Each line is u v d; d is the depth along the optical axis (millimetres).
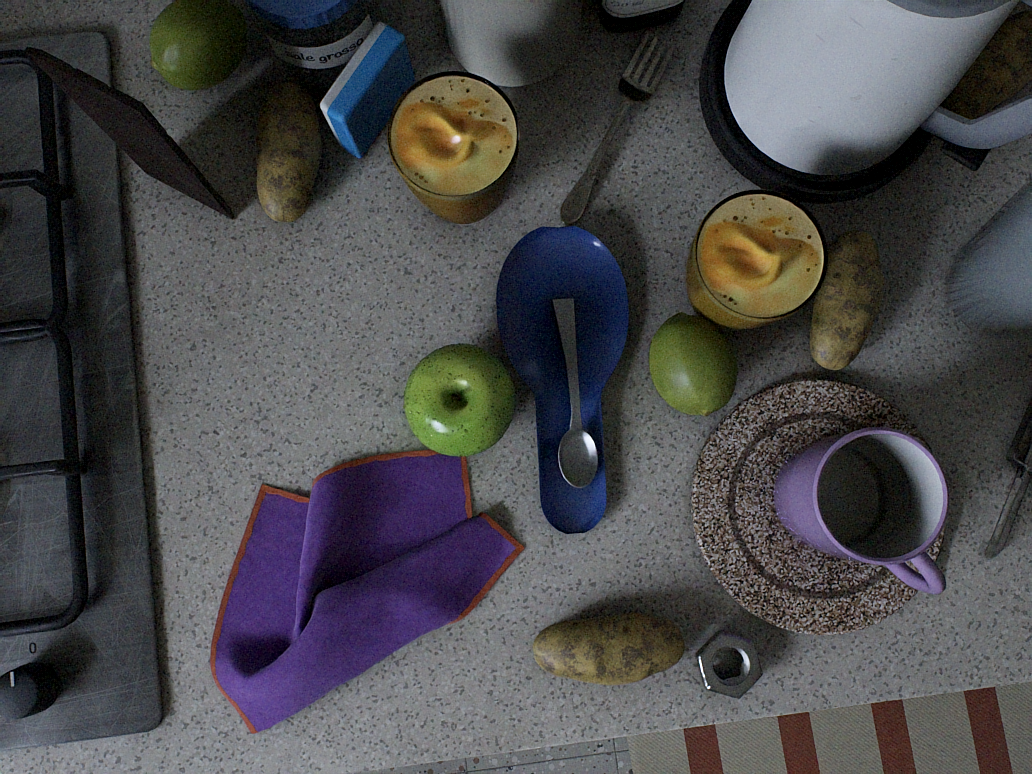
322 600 595
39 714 607
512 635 622
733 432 629
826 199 648
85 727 606
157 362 640
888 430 533
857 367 645
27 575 617
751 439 629
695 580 627
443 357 582
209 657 618
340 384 640
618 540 630
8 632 597
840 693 620
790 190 641
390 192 656
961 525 633
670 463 636
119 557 619
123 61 665
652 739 1491
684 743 1491
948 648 624
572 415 616
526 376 623
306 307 646
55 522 621
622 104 653
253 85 664
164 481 631
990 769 1492
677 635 598
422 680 618
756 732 1494
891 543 567
